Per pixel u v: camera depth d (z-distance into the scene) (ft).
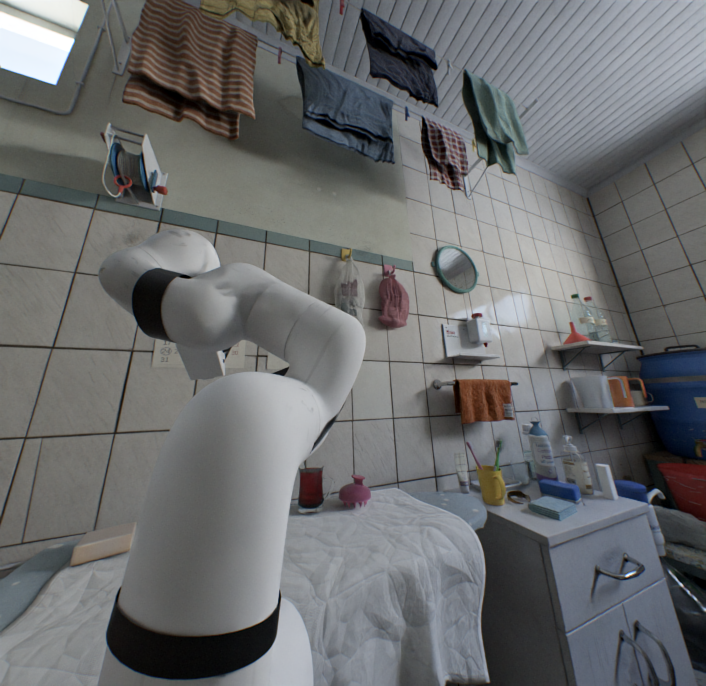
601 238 6.164
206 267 0.999
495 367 3.663
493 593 2.217
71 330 2.019
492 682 2.165
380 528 1.683
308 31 2.317
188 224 2.582
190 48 2.382
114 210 2.364
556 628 1.779
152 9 2.402
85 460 1.852
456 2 3.318
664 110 4.637
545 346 4.229
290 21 2.248
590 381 3.846
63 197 2.240
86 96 2.546
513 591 2.062
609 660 1.794
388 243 3.536
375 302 3.185
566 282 5.027
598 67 4.007
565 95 4.371
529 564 1.966
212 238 2.637
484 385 3.142
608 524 2.113
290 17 2.271
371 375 2.895
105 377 2.019
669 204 5.175
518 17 3.460
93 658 0.850
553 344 4.327
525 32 3.604
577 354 4.079
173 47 2.388
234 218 2.785
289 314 0.788
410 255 3.632
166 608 0.340
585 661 1.721
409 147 4.300
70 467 1.815
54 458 1.798
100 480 1.853
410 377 3.081
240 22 3.445
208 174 2.811
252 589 0.362
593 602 1.876
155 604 0.344
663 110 4.637
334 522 1.780
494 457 3.231
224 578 0.353
